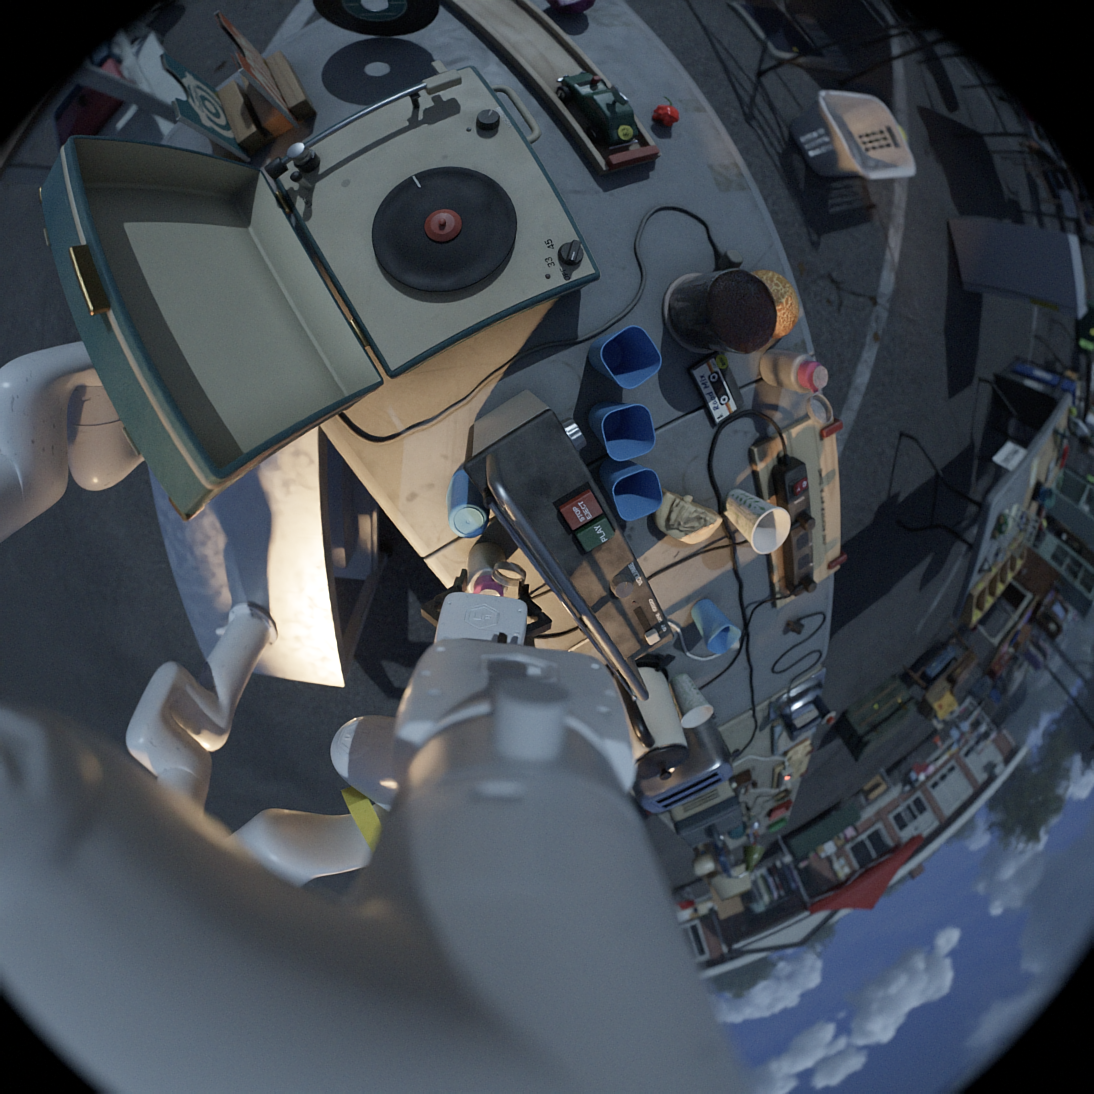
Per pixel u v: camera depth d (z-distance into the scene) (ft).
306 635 2.421
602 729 0.424
